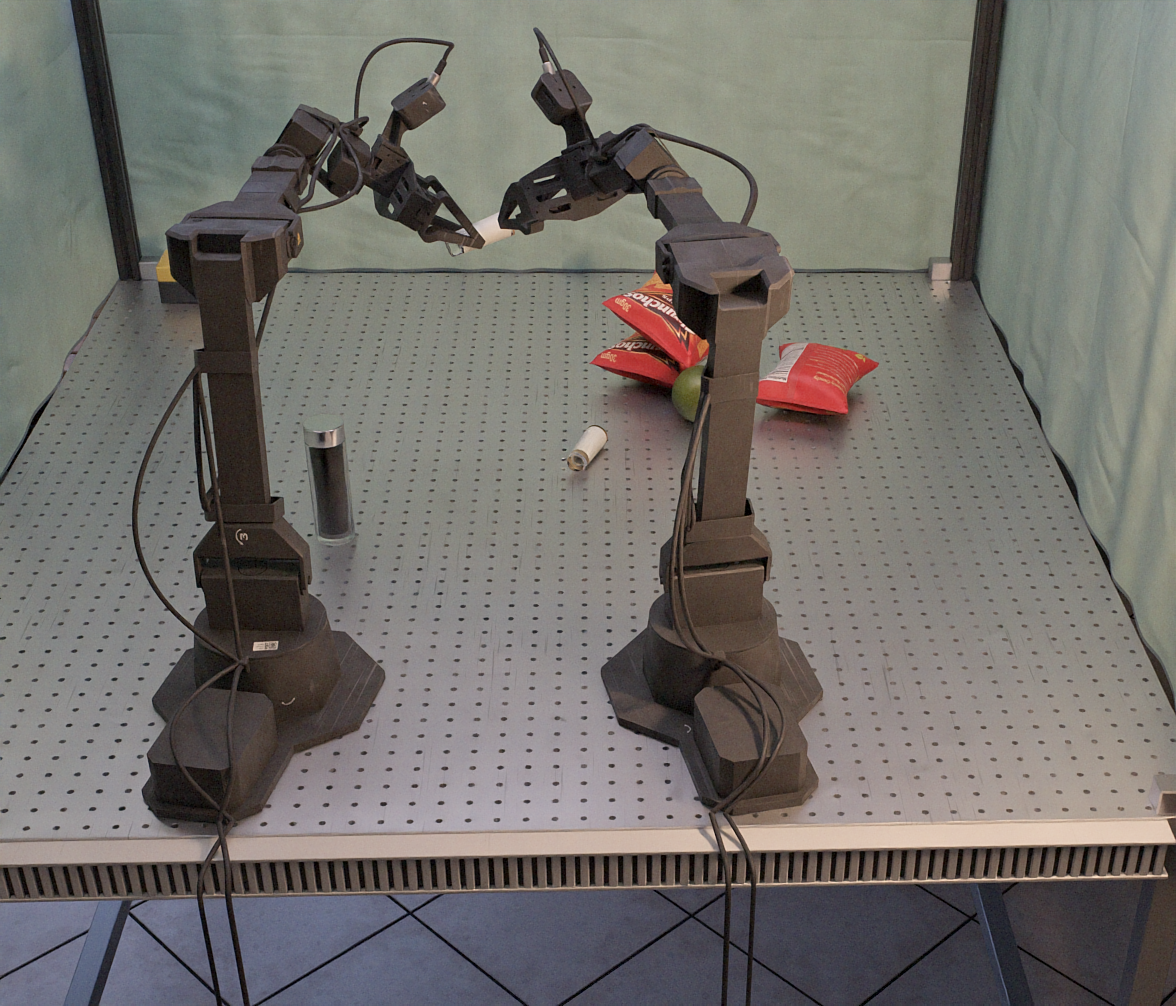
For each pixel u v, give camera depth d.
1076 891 2.720
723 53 2.415
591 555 1.910
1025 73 2.266
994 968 2.297
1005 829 1.542
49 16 2.223
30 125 2.141
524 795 1.562
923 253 2.597
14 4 2.085
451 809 1.544
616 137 1.689
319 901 2.663
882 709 1.683
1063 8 2.079
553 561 1.897
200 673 1.632
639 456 2.104
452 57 2.397
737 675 1.630
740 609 1.646
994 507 2.019
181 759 1.506
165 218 2.504
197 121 2.424
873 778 1.594
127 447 2.094
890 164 2.517
